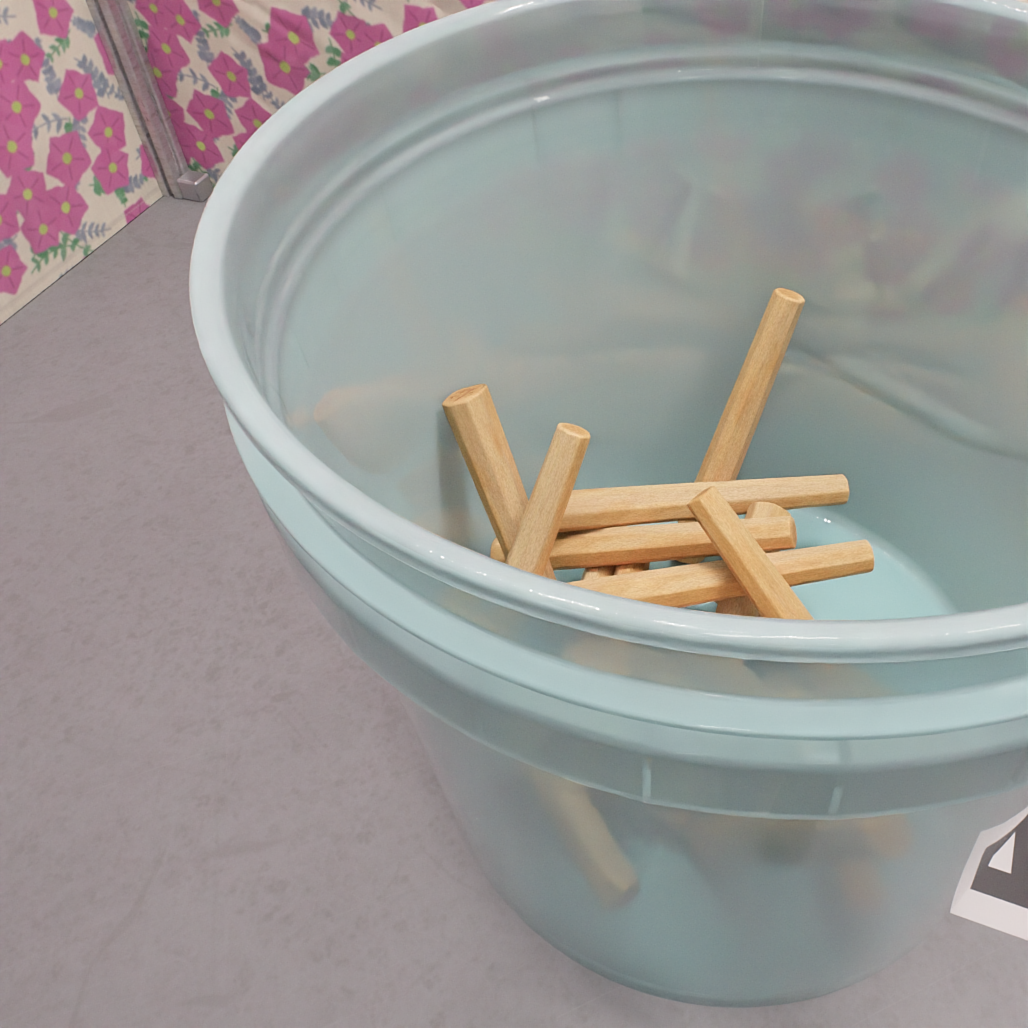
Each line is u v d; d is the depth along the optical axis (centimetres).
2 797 45.2
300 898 41.7
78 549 55.4
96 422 62.8
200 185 80.3
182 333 68.9
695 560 51.4
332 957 40.0
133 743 46.9
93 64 72.6
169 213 80.0
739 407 47.2
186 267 74.6
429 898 41.5
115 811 44.6
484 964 39.7
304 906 41.4
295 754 46.3
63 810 44.7
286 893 41.8
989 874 41.6
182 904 41.6
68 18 69.8
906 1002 38.3
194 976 39.6
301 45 69.3
